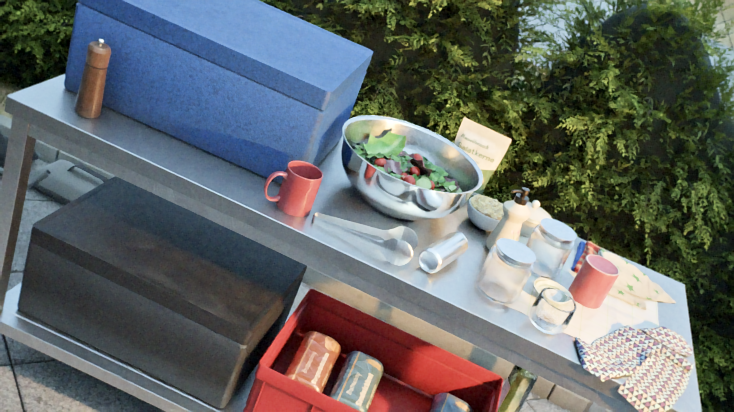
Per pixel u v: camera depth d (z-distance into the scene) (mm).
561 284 2021
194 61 1889
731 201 2966
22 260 2698
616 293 2062
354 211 1981
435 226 2058
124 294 2089
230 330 2038
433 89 3162
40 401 2250
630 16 2980
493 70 3121
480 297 1843
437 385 2438
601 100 3025
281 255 2356
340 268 1843
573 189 3059
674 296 2179
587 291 1951
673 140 3023
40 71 3493
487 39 3075
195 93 1920
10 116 3418
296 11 3166
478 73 3121
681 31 2954
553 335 1813
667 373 1837
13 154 1957
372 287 1839
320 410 2091
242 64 1864
